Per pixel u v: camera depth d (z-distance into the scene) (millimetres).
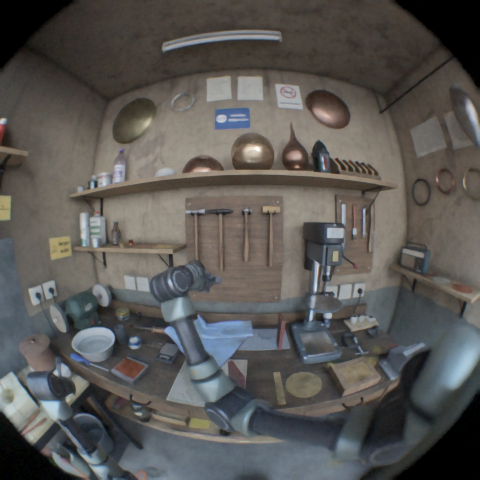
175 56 663
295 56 661
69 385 221
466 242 338
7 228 357
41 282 573
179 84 882
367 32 263
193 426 689
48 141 531
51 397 122
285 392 474
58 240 724
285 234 935
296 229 928
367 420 117
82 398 356
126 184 751
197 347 361
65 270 771
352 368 477
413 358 120
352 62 562
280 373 579
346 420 138
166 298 386
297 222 924
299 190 906
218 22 427
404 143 735
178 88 886
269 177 750
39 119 403
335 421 155
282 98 847
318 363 600
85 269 952
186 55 671
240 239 939
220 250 914
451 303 400
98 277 1065
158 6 242
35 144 444
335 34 386
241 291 967
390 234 877
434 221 591
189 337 363
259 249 936
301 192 906
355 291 900
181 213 967
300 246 935
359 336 715
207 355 365
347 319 878
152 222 986
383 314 930
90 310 774
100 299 947
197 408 423
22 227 458
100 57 457
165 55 636
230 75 852
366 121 809
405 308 802
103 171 982
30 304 467
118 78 720
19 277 423
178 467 424
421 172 646
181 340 362
